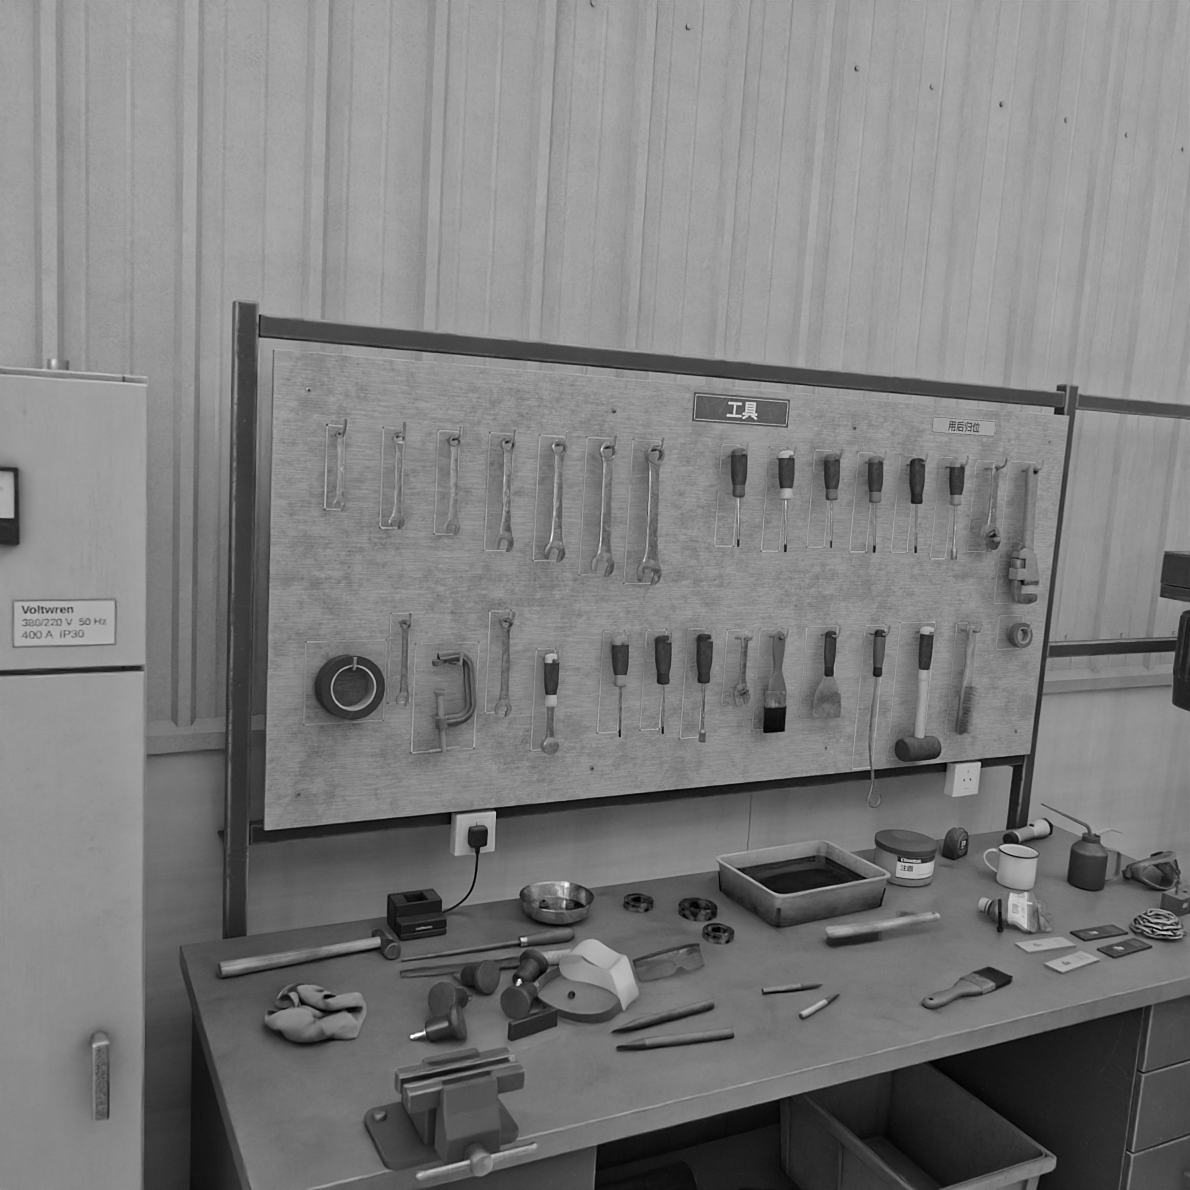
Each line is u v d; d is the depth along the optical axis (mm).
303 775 2099
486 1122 1472
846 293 2709
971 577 2762
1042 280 2979
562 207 2360
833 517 2550
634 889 2452
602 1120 1630
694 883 2504
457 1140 1451
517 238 2329
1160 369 3226
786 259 2622
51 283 1957
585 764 2362
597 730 2362
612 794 2402
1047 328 3012
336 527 2057
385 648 2132
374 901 2393
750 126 2528
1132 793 3428
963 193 2801
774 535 2486
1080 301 3034
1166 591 3039
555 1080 1718
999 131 2841
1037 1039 2475
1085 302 3038
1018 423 2754
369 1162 1503
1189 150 3145
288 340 2159
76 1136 1581
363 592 2097
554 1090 1692
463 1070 1519
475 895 2497
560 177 2350
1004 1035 1985
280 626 2039
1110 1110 2310
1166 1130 2306
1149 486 3279
